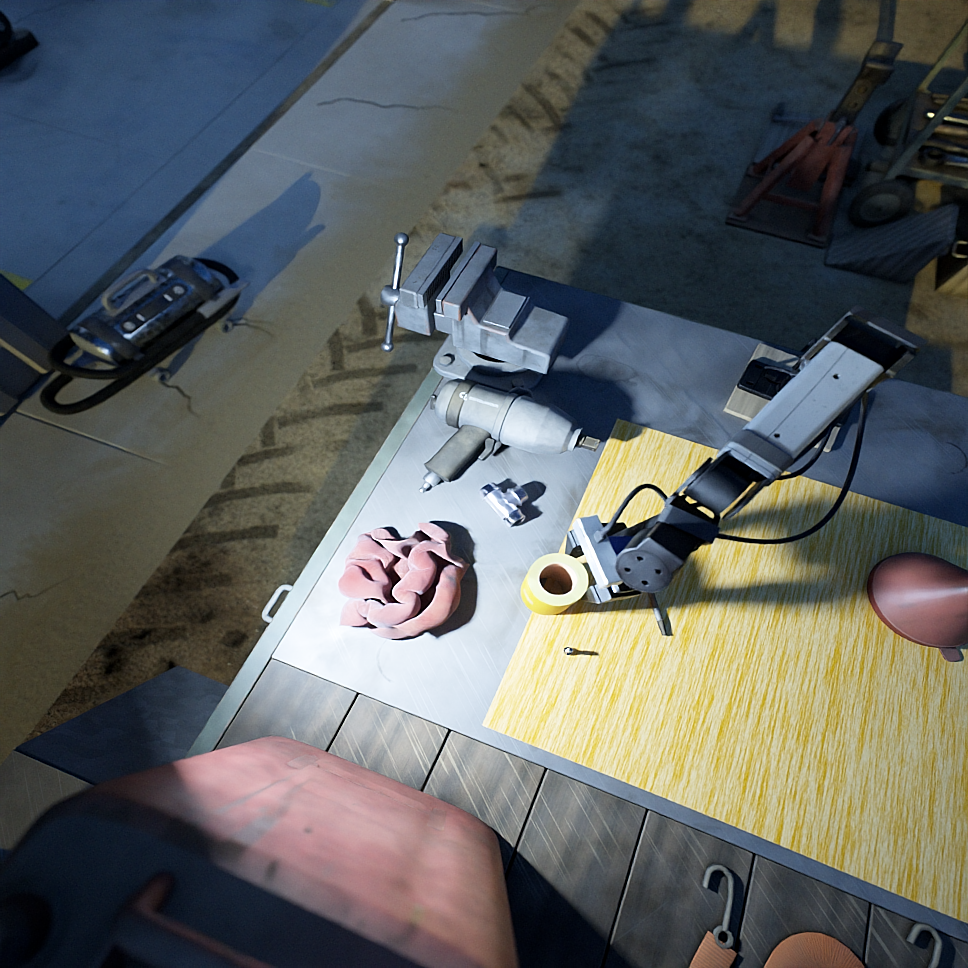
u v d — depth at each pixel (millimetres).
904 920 679
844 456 947
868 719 771
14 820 757
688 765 743
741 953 663
